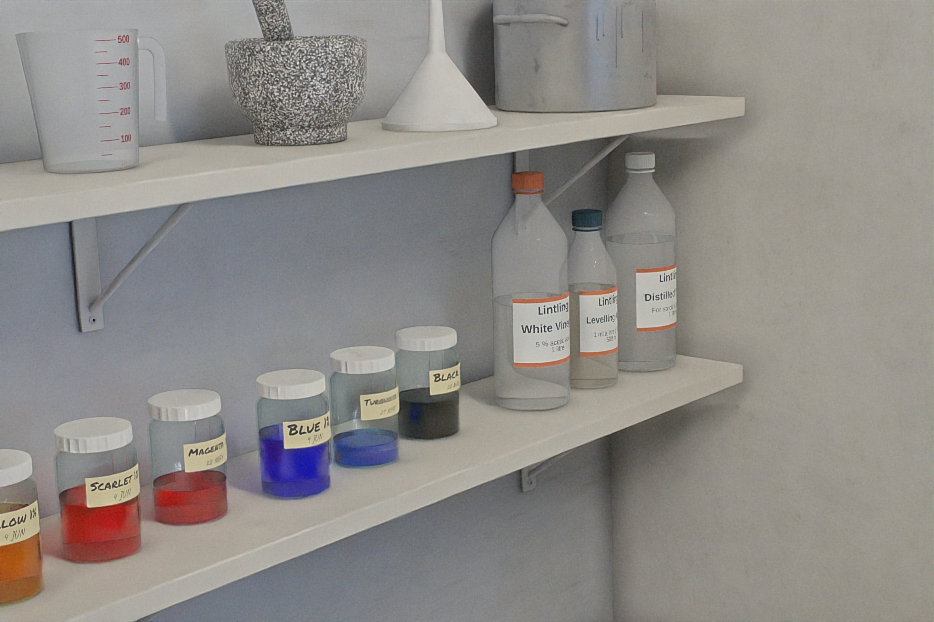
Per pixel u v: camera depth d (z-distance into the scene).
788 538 1.910
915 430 1.772
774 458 1.903
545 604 1.999
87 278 1.402
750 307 1.888
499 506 1.903
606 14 1.642
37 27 1.342
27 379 1.375
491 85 1.802
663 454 2.014
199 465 1.356
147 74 1.434
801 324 1.846
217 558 1.286
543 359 1.681
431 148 1.412
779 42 1.799
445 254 1.775
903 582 1.816
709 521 1.984
